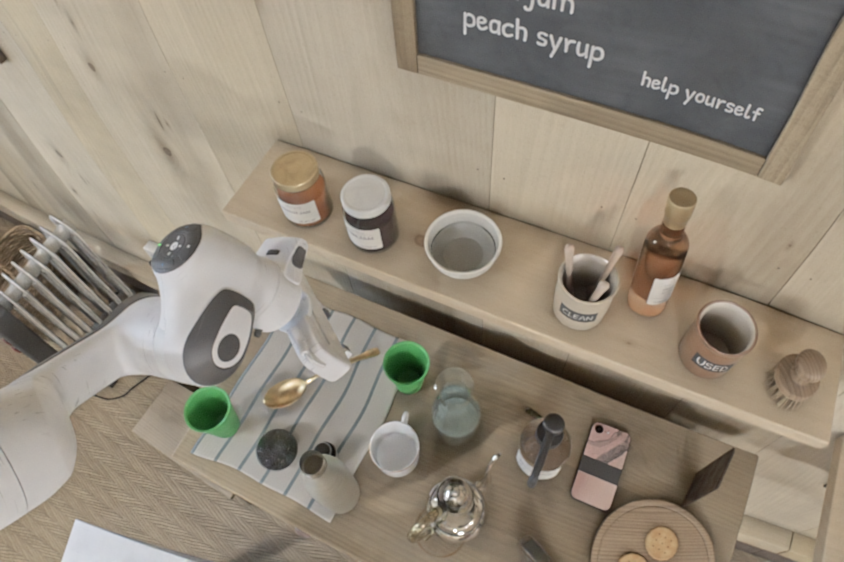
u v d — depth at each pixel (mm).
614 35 560
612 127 646
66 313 1864
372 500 1046
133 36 939
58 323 1839
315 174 830
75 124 1347
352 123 877
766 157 590
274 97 911
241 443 1111
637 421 1089
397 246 876
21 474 453
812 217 635
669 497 1015
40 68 1187
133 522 1855
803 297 746
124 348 680
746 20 482
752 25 482
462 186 884
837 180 577
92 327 2064
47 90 1263
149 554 1027
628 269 833
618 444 1062
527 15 585
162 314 649
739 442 1171
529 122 718
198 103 1025
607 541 970
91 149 1429
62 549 1806
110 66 1051
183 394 1831
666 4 508
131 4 867
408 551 999
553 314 804
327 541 1014
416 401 1133
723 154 607
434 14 634
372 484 1060
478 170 837
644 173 703
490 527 1011
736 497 1003
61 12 966
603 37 567
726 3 478
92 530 1050
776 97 528
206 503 1882
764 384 735
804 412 710
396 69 745
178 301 640
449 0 611
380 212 799
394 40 706
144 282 2075
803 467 1135
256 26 793
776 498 1327
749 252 729
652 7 517
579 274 791
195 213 1463
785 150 564
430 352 1183
